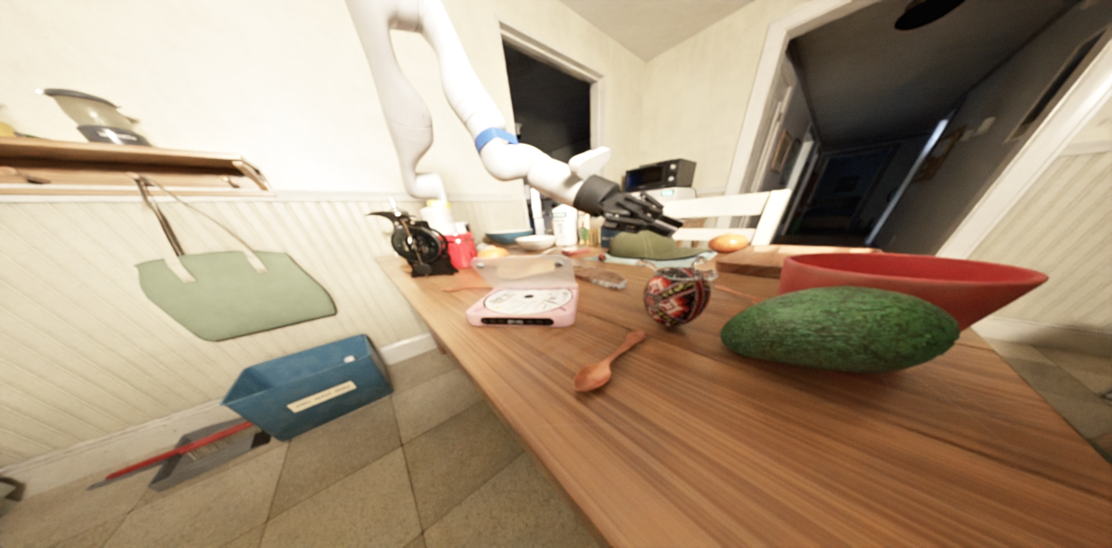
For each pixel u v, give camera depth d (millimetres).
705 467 109
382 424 836
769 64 1265
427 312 323
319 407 819
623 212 338
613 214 339
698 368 176
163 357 742
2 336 576
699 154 1663
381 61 358
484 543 510
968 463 104
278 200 784
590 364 189
